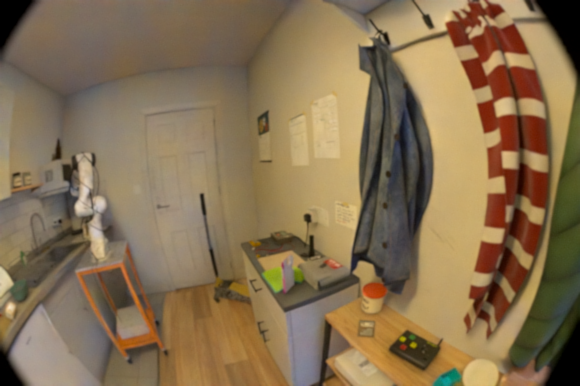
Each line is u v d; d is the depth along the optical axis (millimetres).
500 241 226
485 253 257
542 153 127
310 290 768
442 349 368
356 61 646
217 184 2103
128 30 789
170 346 1202
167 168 1863
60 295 587
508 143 191
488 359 224
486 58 185
